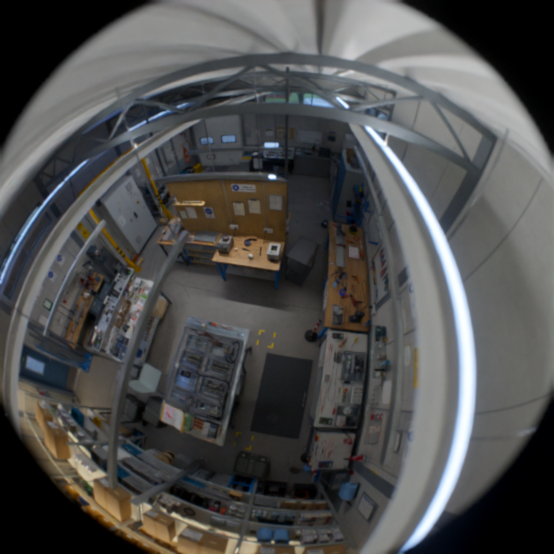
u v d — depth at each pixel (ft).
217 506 3.628
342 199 15.189
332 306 10.112
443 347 1.188
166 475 4.470
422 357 1.273
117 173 3.410
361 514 2.390
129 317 9.598
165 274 4.910
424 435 0.846
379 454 4.229
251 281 14.469
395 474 2.785
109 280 14.084
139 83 1.795
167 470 5.224
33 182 3.621
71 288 9.460
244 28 0.851
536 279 0.890
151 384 8.914
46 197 5.368
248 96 9.822
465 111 1.327
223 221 12.230
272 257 11.594
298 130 19.069
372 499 2.708
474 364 2.261
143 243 16.297
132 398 8.379
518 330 1.228
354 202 13.600
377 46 0.928
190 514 2.531
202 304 13.475
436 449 0.688
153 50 0.723
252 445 8.438
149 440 7.776
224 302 13.569
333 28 0.568
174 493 3.772
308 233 17.033
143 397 9.513
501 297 1.881
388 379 6.049
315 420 7.081
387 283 7.924
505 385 1.117
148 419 7.740
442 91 1.319
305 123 18.152
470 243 3.029
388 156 2.799
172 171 20.186
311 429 8.584
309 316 12.965
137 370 9.988
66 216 2.301
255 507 3.871
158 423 7.729
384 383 6.227
